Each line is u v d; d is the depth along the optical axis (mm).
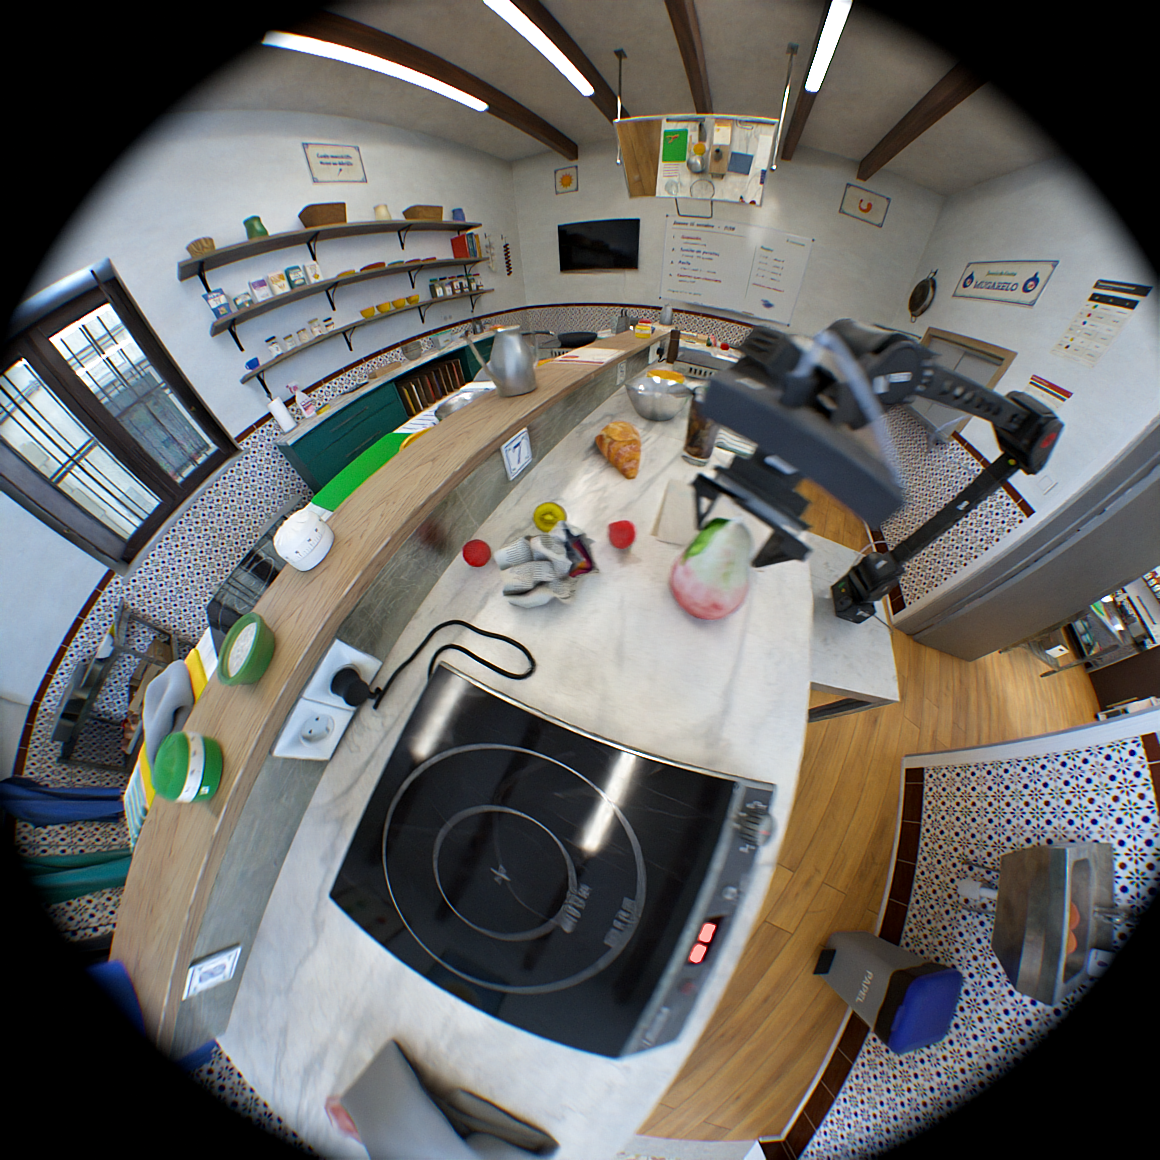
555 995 80
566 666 309
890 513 91
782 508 204
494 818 169
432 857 143
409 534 268
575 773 193
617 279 2060
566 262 1960
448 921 112
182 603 669
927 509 1058
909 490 1236
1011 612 590
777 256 1290
